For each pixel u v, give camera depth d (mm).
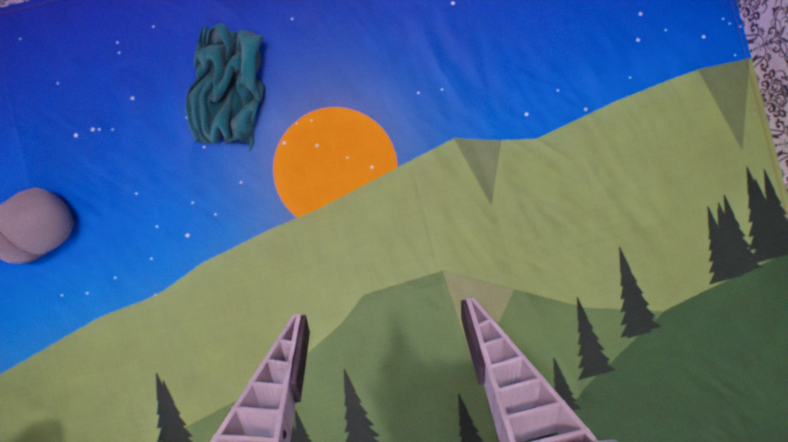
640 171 538
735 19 544
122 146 523
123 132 523
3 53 521
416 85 533
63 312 517
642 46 541
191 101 509
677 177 539
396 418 525
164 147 524
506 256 532
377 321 527
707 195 540
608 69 539
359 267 527
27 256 480
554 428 134
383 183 530
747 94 543
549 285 533
